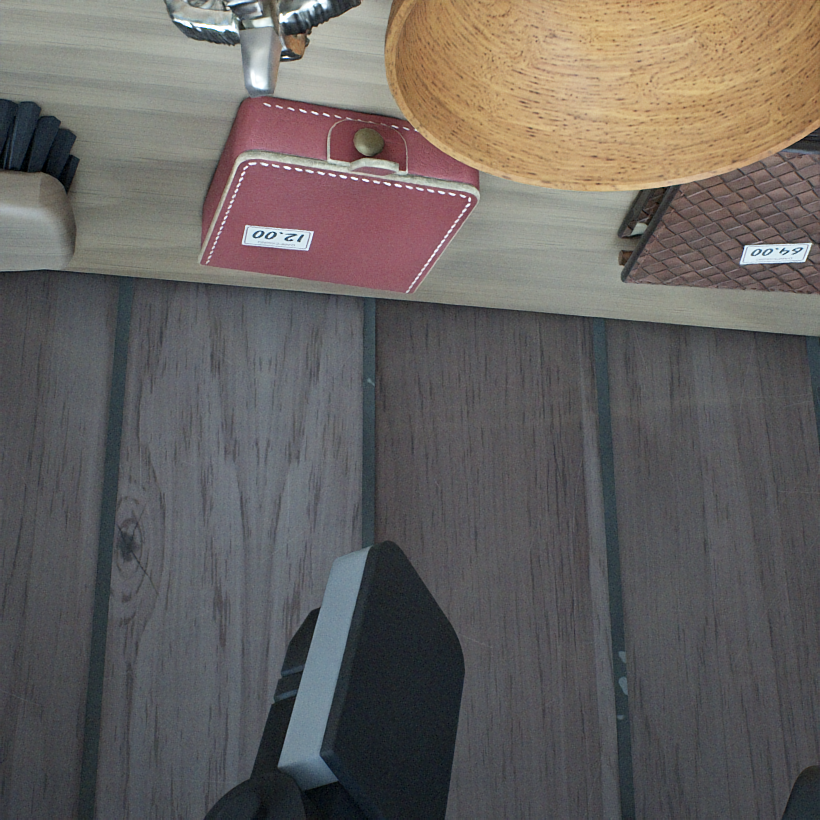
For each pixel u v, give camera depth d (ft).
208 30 0.628
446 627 0.598
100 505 1.771
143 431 1.814
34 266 1.567
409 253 1.647
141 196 1.680
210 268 1.847
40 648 1.689
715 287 1.748
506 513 1.874
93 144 1.577
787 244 1.644
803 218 1.592
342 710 0.492
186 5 0.633
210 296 1.902
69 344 1.837
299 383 1.882
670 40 1.308
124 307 1.877
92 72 1.454
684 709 1.827
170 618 1.734
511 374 1.951
